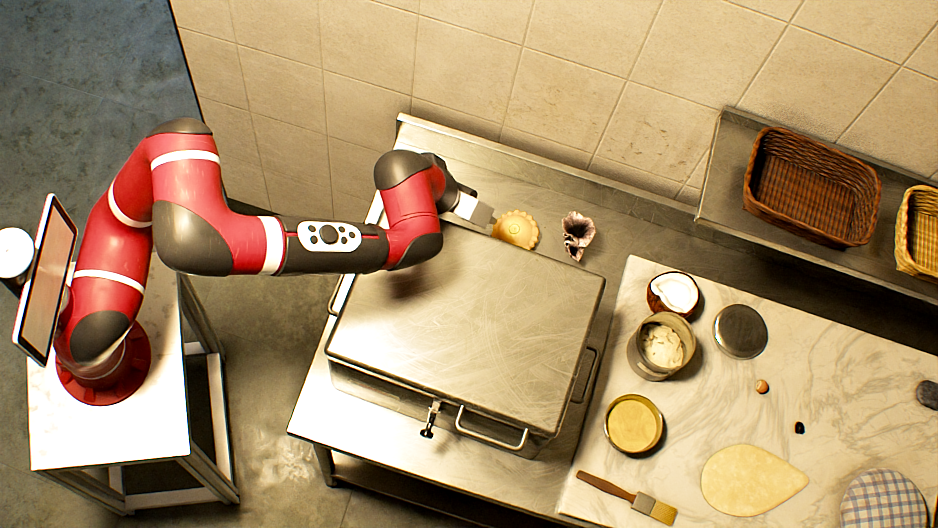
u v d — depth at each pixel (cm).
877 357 207.6
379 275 180.1
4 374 276.4
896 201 175.1
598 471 193.4
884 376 206.1
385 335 176.0
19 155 302.4
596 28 167.8
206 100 238.0
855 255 170.2
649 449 195.9
